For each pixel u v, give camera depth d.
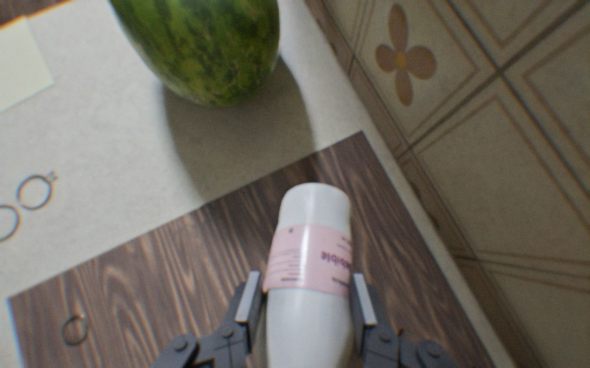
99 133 0.330
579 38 0.120
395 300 0.278
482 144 0.203
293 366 0.126
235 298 0.135
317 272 0.151
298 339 0.130
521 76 0.152
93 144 0.328
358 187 0.303
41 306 0.291
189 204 0.308
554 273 0.194
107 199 0.313
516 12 0.140
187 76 0.218
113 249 0.300
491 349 0.267
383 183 0.303
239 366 0.093
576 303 0.187
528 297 0.232
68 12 0.369
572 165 0.148
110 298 0.289
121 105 0.337
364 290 0.136
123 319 0.285
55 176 0.321
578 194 0.152
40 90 0.345
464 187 0.247
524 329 0.259
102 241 0.303
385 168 0.308
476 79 0.182
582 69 0.124
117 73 0.346
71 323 0.286
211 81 0.221
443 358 0.100
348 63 0.365
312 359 0.127
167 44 0.205
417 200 0.299
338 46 0.371
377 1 0.245
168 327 0.281
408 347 0.109
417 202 0.299
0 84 0.349
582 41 0.120
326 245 0.163
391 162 0.309
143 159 0.321
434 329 0.271
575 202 0.156
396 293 0.279
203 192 0.310
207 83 0.222
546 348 0.241
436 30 0.195
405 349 0.108
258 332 0.146
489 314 0.311
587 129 0.133
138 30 0.210
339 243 0.169
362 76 0.343
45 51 0.357
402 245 0.289
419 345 0.105
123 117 0.334
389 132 0.342
